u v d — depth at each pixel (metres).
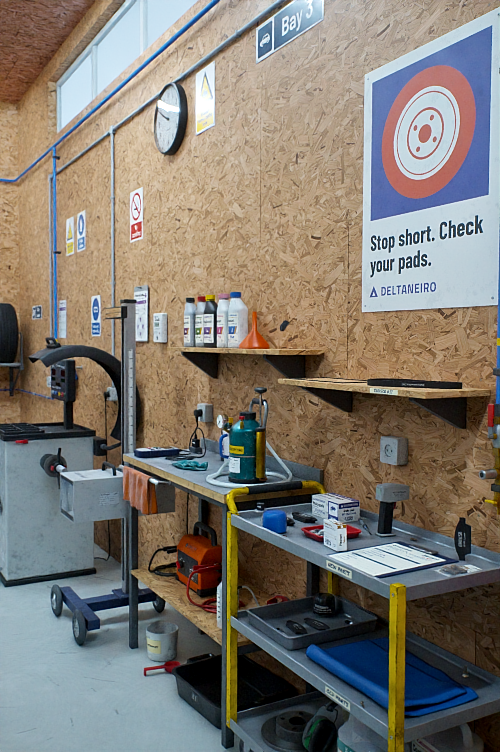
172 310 3.987
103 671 3.243
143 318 4.328
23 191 7.089
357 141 2.550
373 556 2.045
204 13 3.486
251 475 2.748
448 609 2.207
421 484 2.300
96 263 5.140
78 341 5.560
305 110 2.828
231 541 2.448
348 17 2.583
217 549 3.118
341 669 2.043
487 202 2.043
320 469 2.767
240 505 2.623
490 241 2.036
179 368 3.919
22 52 5.959
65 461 4.312
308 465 2.854
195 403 3.751
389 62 2.392
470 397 2.115
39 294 6.606
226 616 2.609
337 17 2.639
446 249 2.183
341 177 2.635
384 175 2.423
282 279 2.996
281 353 2.650
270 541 2.221
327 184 2.710
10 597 4.171
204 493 2.699
